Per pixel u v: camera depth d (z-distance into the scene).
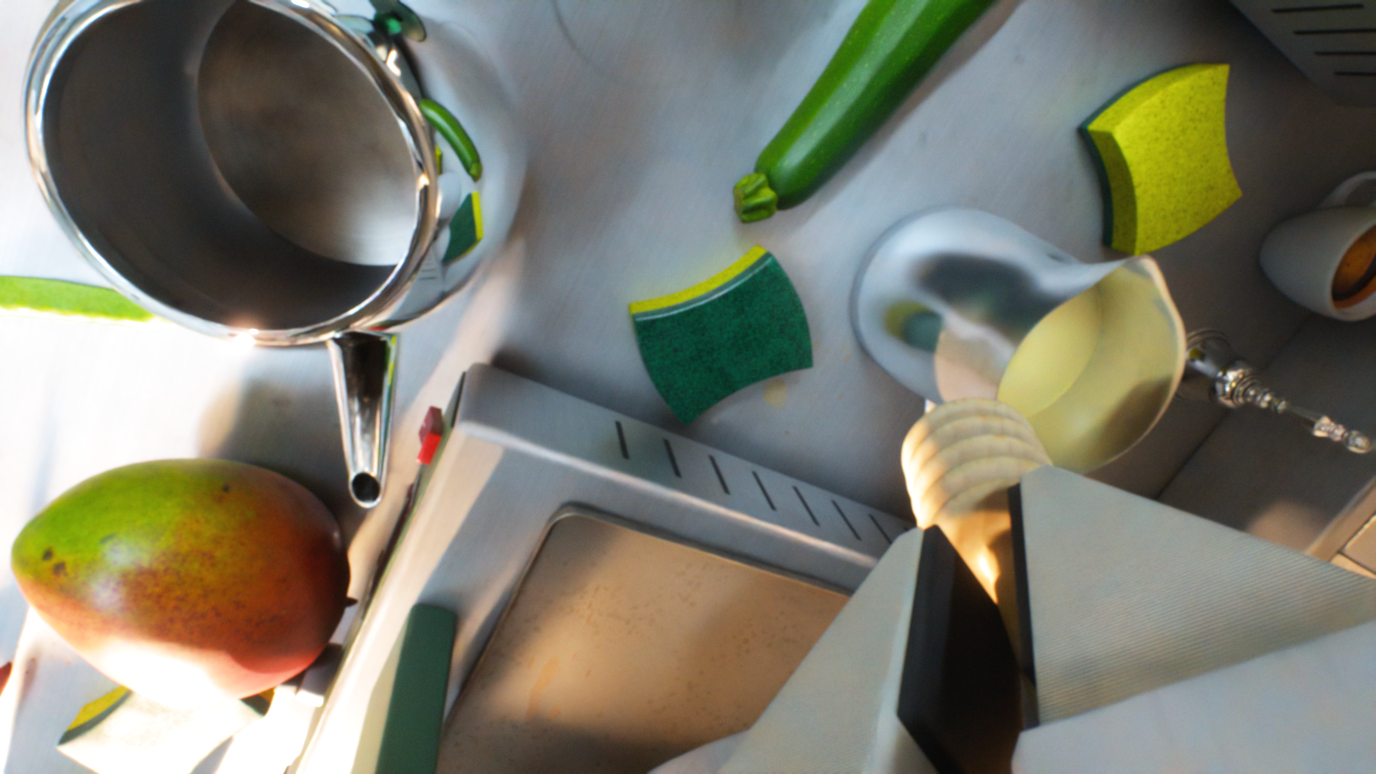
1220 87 0.374
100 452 0.353
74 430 0.346
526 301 0.368
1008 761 0.063
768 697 0.402
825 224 0.387
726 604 0.366
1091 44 0.377
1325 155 0.440
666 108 0.344
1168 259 0.447
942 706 0.059
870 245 0.398
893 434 0.457
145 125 0.274
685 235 0.372
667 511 0.335
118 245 0.232
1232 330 0.483
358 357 0.247
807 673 0.069
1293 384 0.484
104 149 0.247
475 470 0.305
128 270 0.193
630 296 0.380
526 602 0.338
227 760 0.449
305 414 0.368
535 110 0.332
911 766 0.055
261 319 0.269
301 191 0.318
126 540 0.278
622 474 0.325
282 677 0.334
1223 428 0.513
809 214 0.382
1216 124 0.382
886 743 0.054
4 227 0.305
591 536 0.331
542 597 0.339
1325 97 0.423
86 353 0.333
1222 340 0.471
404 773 0.252
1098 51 0.380
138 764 0.402
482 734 0.367
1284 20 0.357
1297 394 0.479
